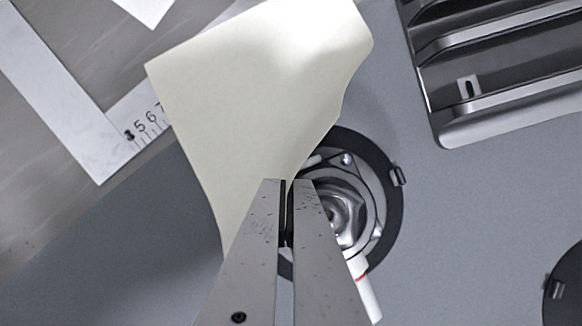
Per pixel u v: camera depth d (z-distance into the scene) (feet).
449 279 0.900
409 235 0.896
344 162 0.802
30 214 0.910
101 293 0.905
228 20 0.879
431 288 0.901
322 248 0.373
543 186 0.891
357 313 0.303
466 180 0.891
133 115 0.891
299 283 0.331
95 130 0.892
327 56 0.861
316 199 0.453
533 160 0.889
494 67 0.863
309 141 0.463
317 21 0.877
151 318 0.906
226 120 0.885
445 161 0.890
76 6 0.892
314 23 0.877
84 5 0.892
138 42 0.895
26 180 0.907
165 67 0.881
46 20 0.894
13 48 0.887
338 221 0.745
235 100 0.883
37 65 0.888
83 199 0.908
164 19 0.892
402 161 0.890
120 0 0.890
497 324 0.903
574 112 0.854
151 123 0.891
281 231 0.405
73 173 0.906
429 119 0.881
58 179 0.907
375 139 0.889
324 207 0.744
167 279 0.903
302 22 0.878
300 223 0.409
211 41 0.878
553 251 0.896
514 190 0.892
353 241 0.746
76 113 0.891
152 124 0.891
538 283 0.899
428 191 0.893
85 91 0.892
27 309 0.907
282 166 0.776
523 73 0.863
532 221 0.894
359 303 0.313
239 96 0.883
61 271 0.903
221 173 0.888
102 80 0.898
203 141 0.887
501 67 0.863
